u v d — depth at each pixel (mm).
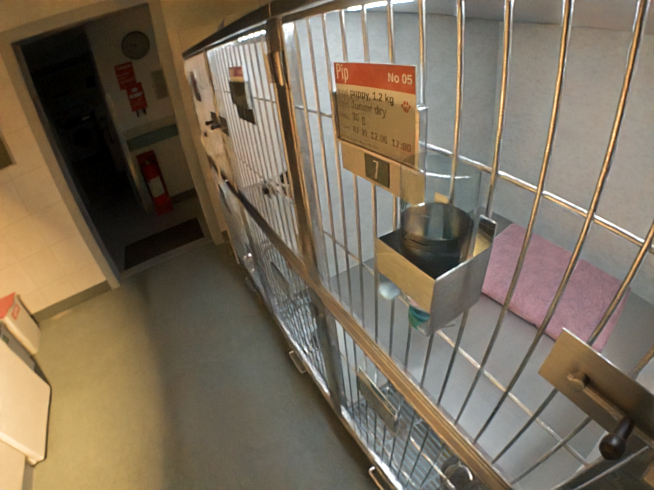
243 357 1820
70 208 1966
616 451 163
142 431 1430
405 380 575
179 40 1839
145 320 2121
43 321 2168
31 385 1401
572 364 231
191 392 1635
